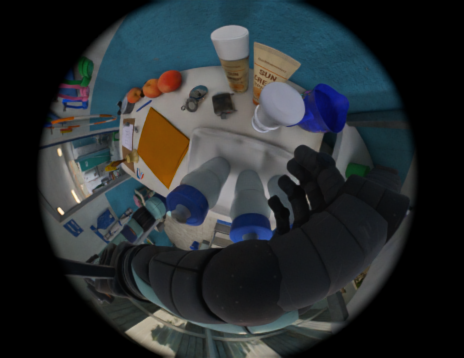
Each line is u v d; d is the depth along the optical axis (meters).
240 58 0.052
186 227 1.970
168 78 0.112
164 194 0.361
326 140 0.362
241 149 0.230
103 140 1.174
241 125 0.208
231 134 0.194
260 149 0.217
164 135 0.239
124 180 0.978
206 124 0.220
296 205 0.059
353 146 0.094
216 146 0.237
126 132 0.268
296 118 0.065
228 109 0.173
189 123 0.225
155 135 0.244
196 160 0.258
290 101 0.056
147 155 0.284
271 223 0.289
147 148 0.271
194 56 0.087
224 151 0.239
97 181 1.348
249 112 0.191
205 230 1.837
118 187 0.839
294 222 0.058
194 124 0.224
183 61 0.100
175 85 0.145
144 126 0.236
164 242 2.519
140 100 0.194
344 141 0.108
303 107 0.058
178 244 2.866
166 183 0.320
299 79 0.097
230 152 0.238
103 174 1.761
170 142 0.245
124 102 0.158
